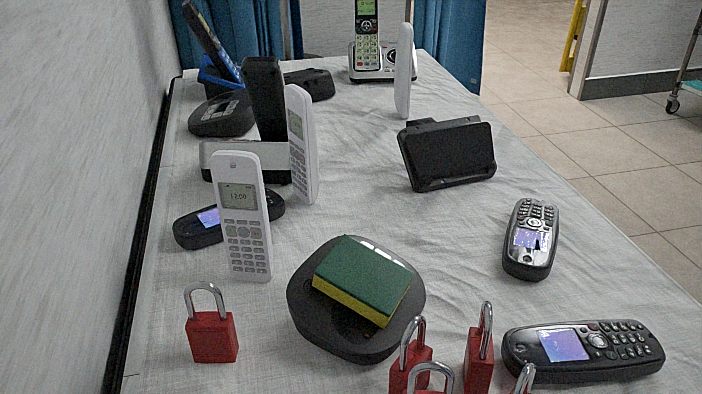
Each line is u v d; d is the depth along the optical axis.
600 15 2.556
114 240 0.583
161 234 0.630
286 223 0.645
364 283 0.466
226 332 0.446
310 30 2.293
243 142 0.699
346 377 0.453
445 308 0.520
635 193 2.048
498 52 3.510
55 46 0.478
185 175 0.746
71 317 0.431
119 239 0.604
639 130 2.505
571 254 0.586
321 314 0.462
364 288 0.462
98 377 0.474
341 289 0.460
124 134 0.695
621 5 2.553
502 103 2.802
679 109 2.698
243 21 1.372
